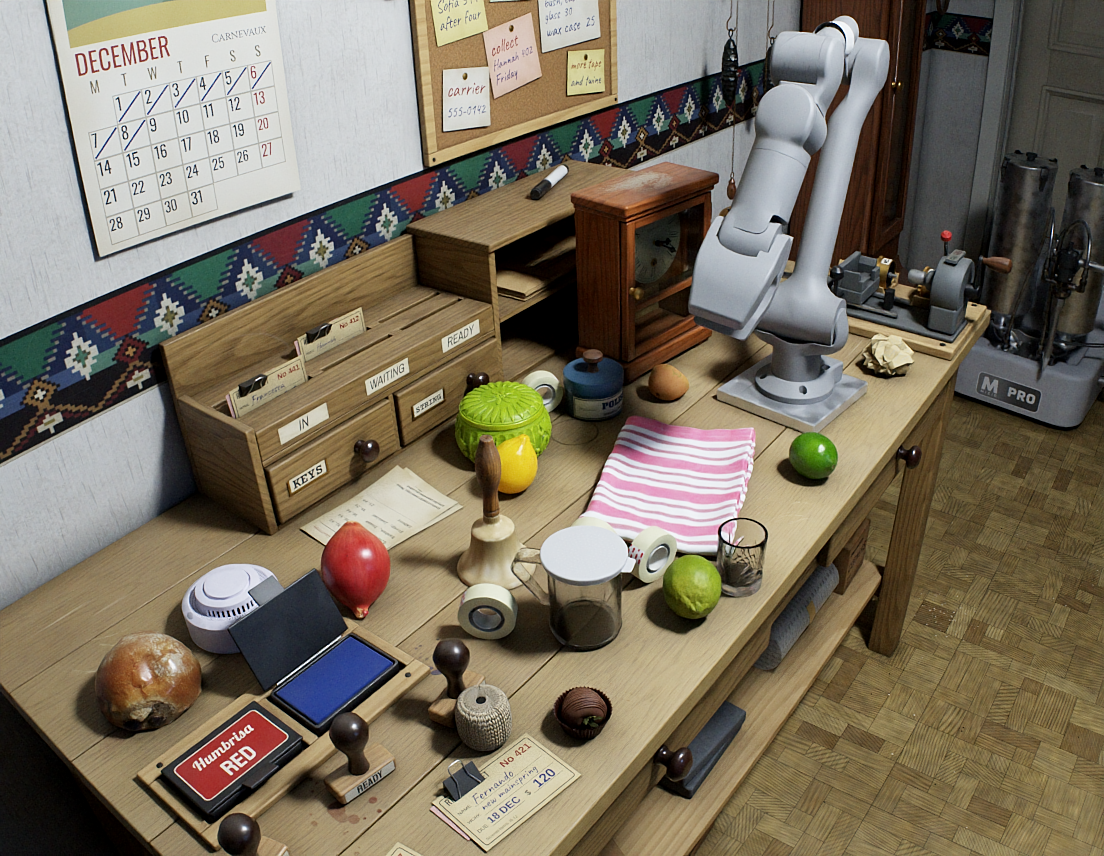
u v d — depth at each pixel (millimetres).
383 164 1217
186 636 900
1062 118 2871
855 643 1888
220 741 762
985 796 1536
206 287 1052
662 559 958
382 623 915
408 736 791
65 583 970
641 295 1231
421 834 704
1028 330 2702
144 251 971
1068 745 1613
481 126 1331
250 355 1108
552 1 1364
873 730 1688
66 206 880
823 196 1173
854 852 1464
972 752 1623
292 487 1036
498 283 1329
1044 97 2871
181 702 797
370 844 696
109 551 1018
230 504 1070
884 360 1292
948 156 3079
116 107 884
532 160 1463
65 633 901
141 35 879
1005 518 2220
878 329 1405
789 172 976
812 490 1083
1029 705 1707
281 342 1142
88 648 883
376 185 1218
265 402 1042
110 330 965
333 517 1064
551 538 873
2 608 941
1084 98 2796
